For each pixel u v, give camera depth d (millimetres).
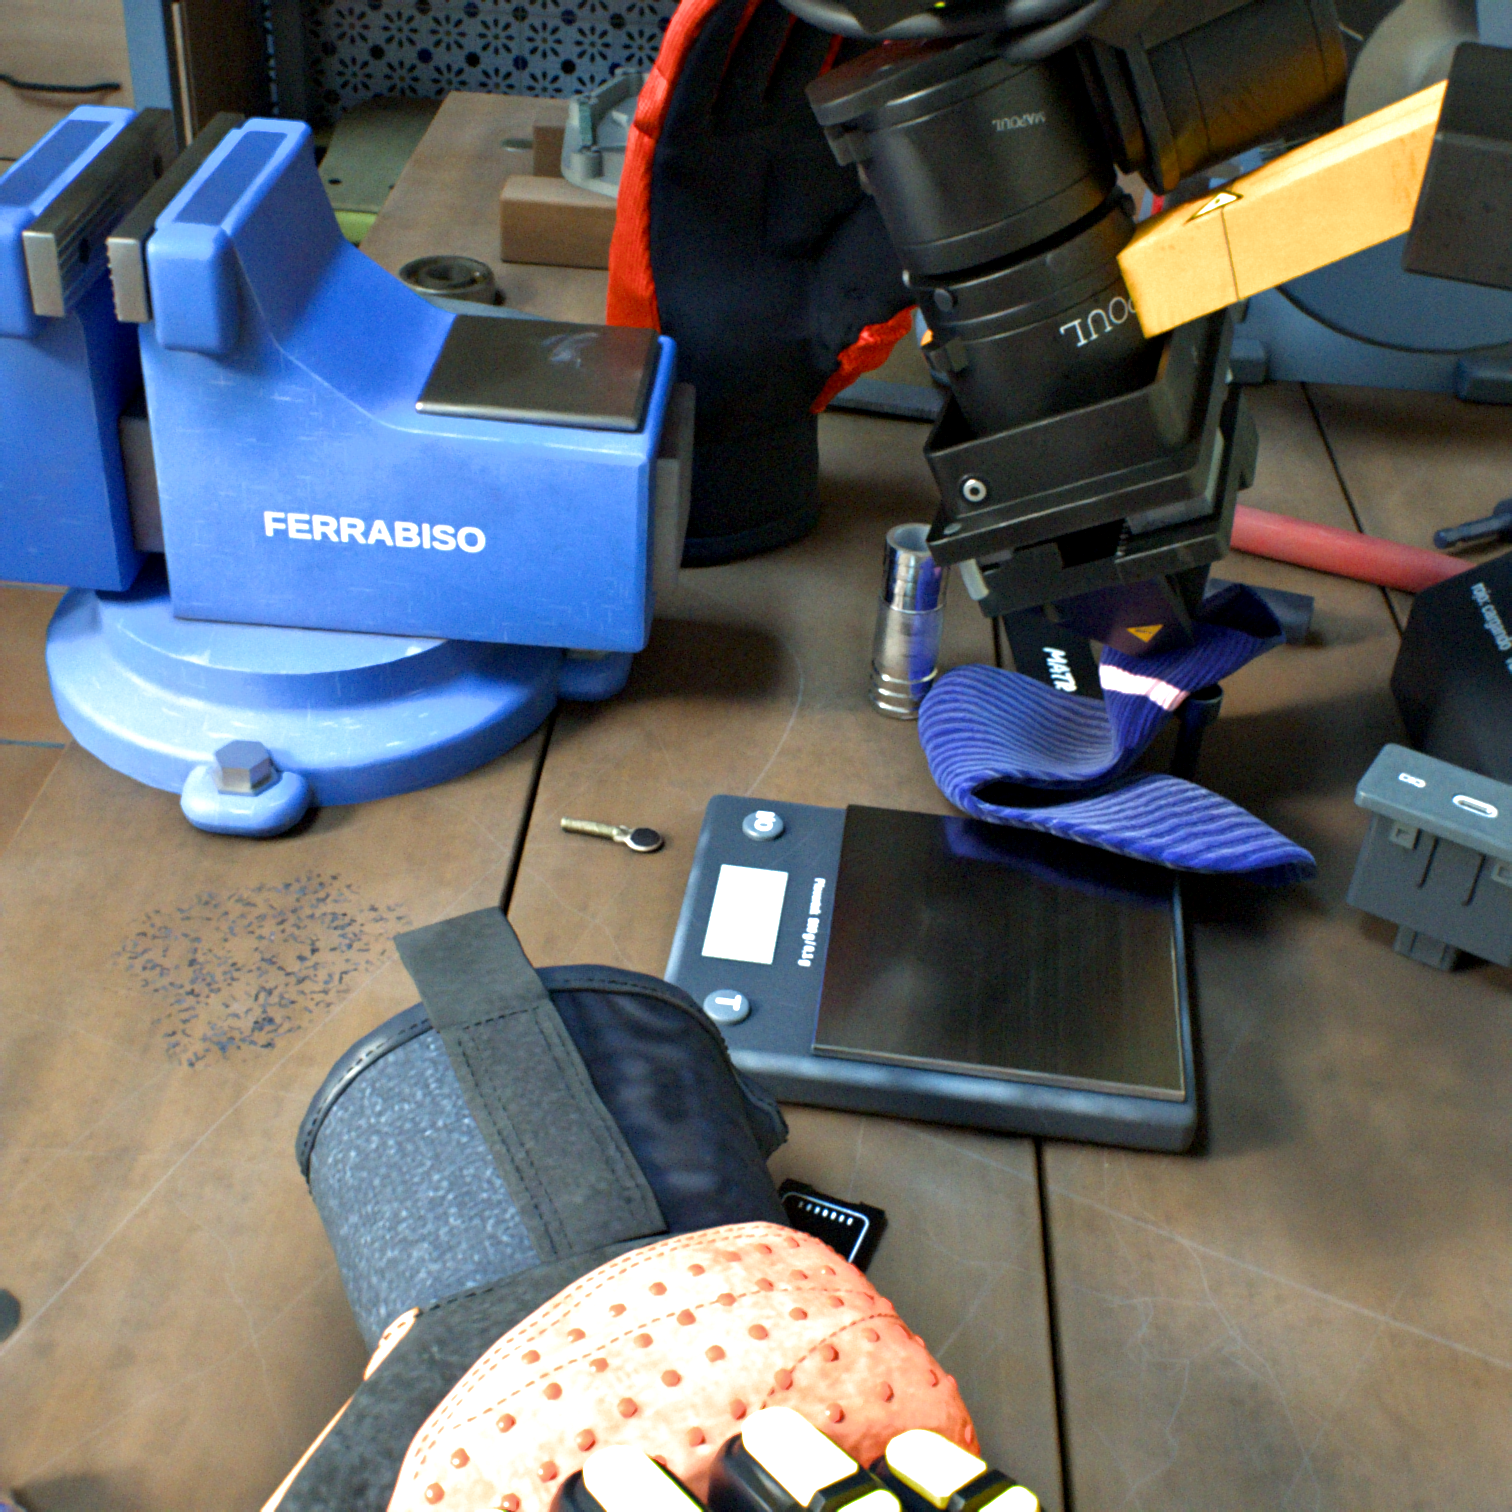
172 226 503
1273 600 654
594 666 605
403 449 535
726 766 587
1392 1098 489
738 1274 349
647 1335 334
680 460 551
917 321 811
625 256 625
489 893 533
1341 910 548
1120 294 491
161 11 2258
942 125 466
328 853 543
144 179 558
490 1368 330
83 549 560
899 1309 429
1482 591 604
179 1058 477
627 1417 322
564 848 551
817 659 638
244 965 503
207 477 543
